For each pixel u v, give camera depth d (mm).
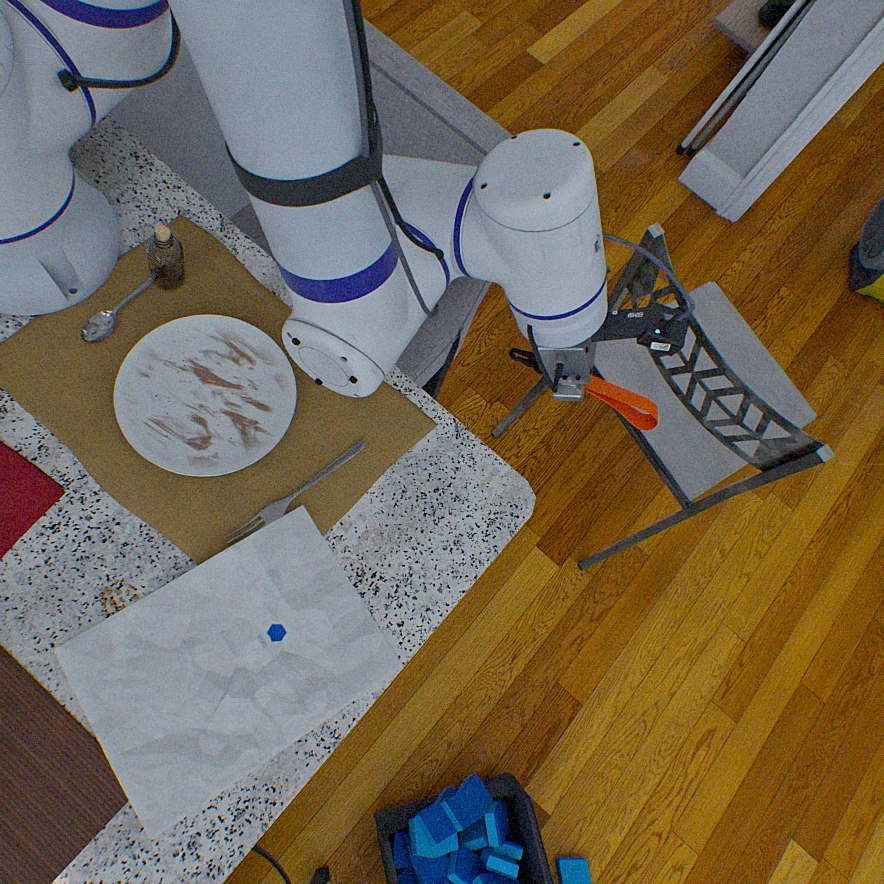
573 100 2293
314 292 525
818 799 1691
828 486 1984
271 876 1442
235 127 405
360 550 773
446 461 825
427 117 920
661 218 2196
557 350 728
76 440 754
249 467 779
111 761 660
